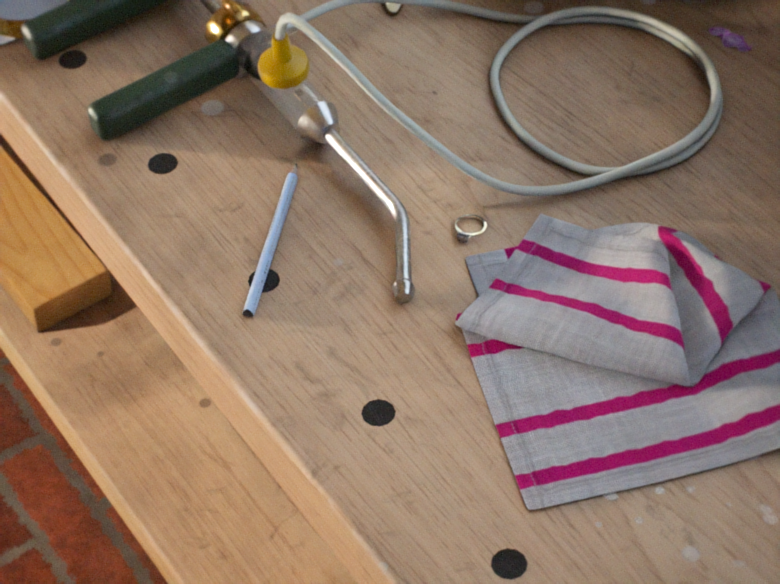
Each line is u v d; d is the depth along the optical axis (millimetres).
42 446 2112
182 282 1085
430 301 1070
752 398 1006
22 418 2139
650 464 987
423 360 1041
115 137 1164
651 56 1207
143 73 1208
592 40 1219
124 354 1878
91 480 2078
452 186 1132
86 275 1900
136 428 1815
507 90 1189
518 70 1201
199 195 1132
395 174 1140
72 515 2047
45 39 1196
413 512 972
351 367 1039
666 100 1179
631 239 1085
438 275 1084
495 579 944
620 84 1190
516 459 992
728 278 1049
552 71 1200
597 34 1223
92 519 2043
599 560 950
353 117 1175
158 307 1095
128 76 1207
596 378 1027
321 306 1070
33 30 1196
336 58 1091
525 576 945
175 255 1099
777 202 1117
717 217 1110
